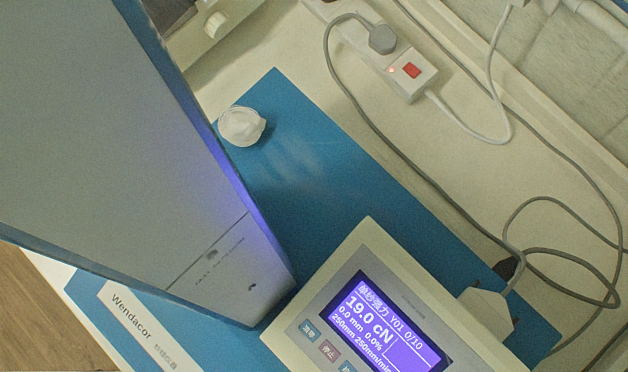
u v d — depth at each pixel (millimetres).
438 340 706
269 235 549
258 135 867
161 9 1071
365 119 1058
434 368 710
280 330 775
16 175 218
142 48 220
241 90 1086
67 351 1899
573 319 978
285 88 896
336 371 754
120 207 293
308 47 1098
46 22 178
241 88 1087
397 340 721
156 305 864
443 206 1026
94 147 241
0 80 180
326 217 853
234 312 658
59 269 1034
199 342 846
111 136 244
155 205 320
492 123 1052
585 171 1027
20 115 197
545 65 954
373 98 1072
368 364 738
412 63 1044
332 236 847
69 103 211
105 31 198
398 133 1056
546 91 1003
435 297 703
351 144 873
